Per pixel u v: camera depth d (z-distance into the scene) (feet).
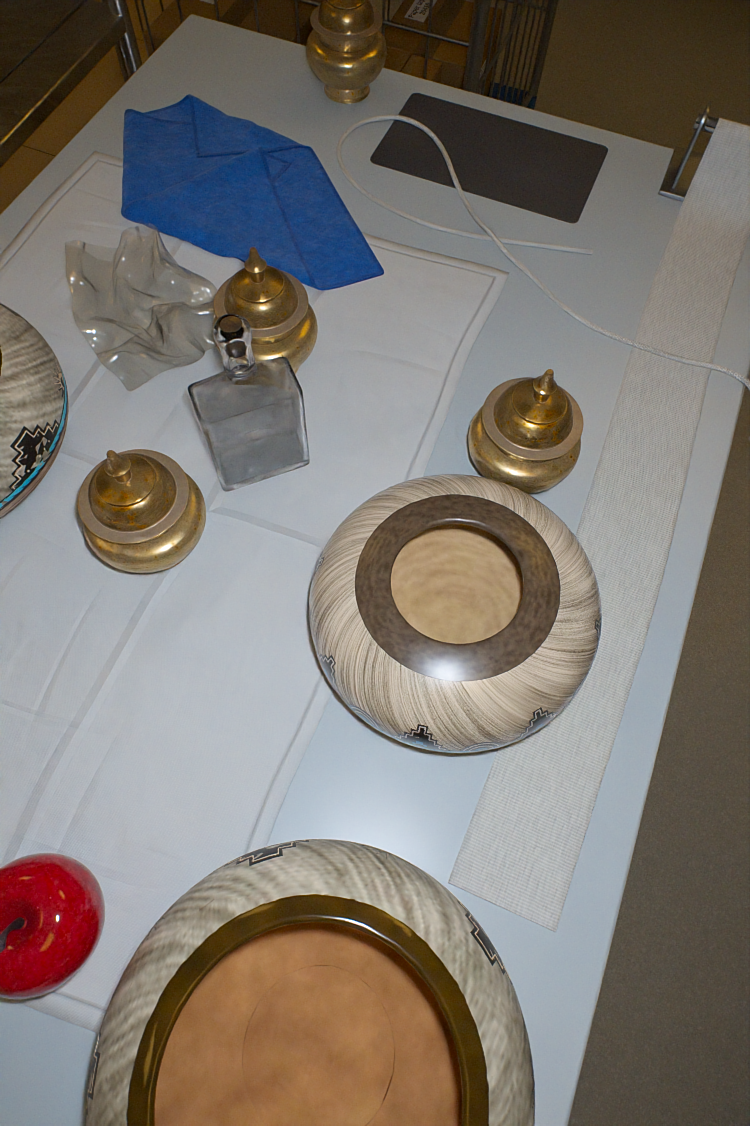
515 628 1.415
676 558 1.857
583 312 2.219
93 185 2.409
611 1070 3.720
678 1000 3.863
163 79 2.671
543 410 1.662
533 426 1.663
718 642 4.758
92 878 1.370
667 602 1.803
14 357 1.691
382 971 1.412
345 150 2.523
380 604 1.451
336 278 2.242
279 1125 1.310
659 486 1.949
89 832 1.534
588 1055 3.746
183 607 1.762
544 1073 1.371
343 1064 1.353
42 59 2.706
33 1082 1.345
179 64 2.714
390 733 1.458
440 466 1.962
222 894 1.223
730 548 5.066
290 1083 1.338
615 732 1.656
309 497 1.906
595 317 2.212
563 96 7.265
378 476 1.940
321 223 2.346
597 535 1.878
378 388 2.069
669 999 3.864
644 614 1.785
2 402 1.632
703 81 7.433
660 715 1.678
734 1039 3.793
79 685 1.671
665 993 3.876
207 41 2.781
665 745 4.454
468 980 1.162
